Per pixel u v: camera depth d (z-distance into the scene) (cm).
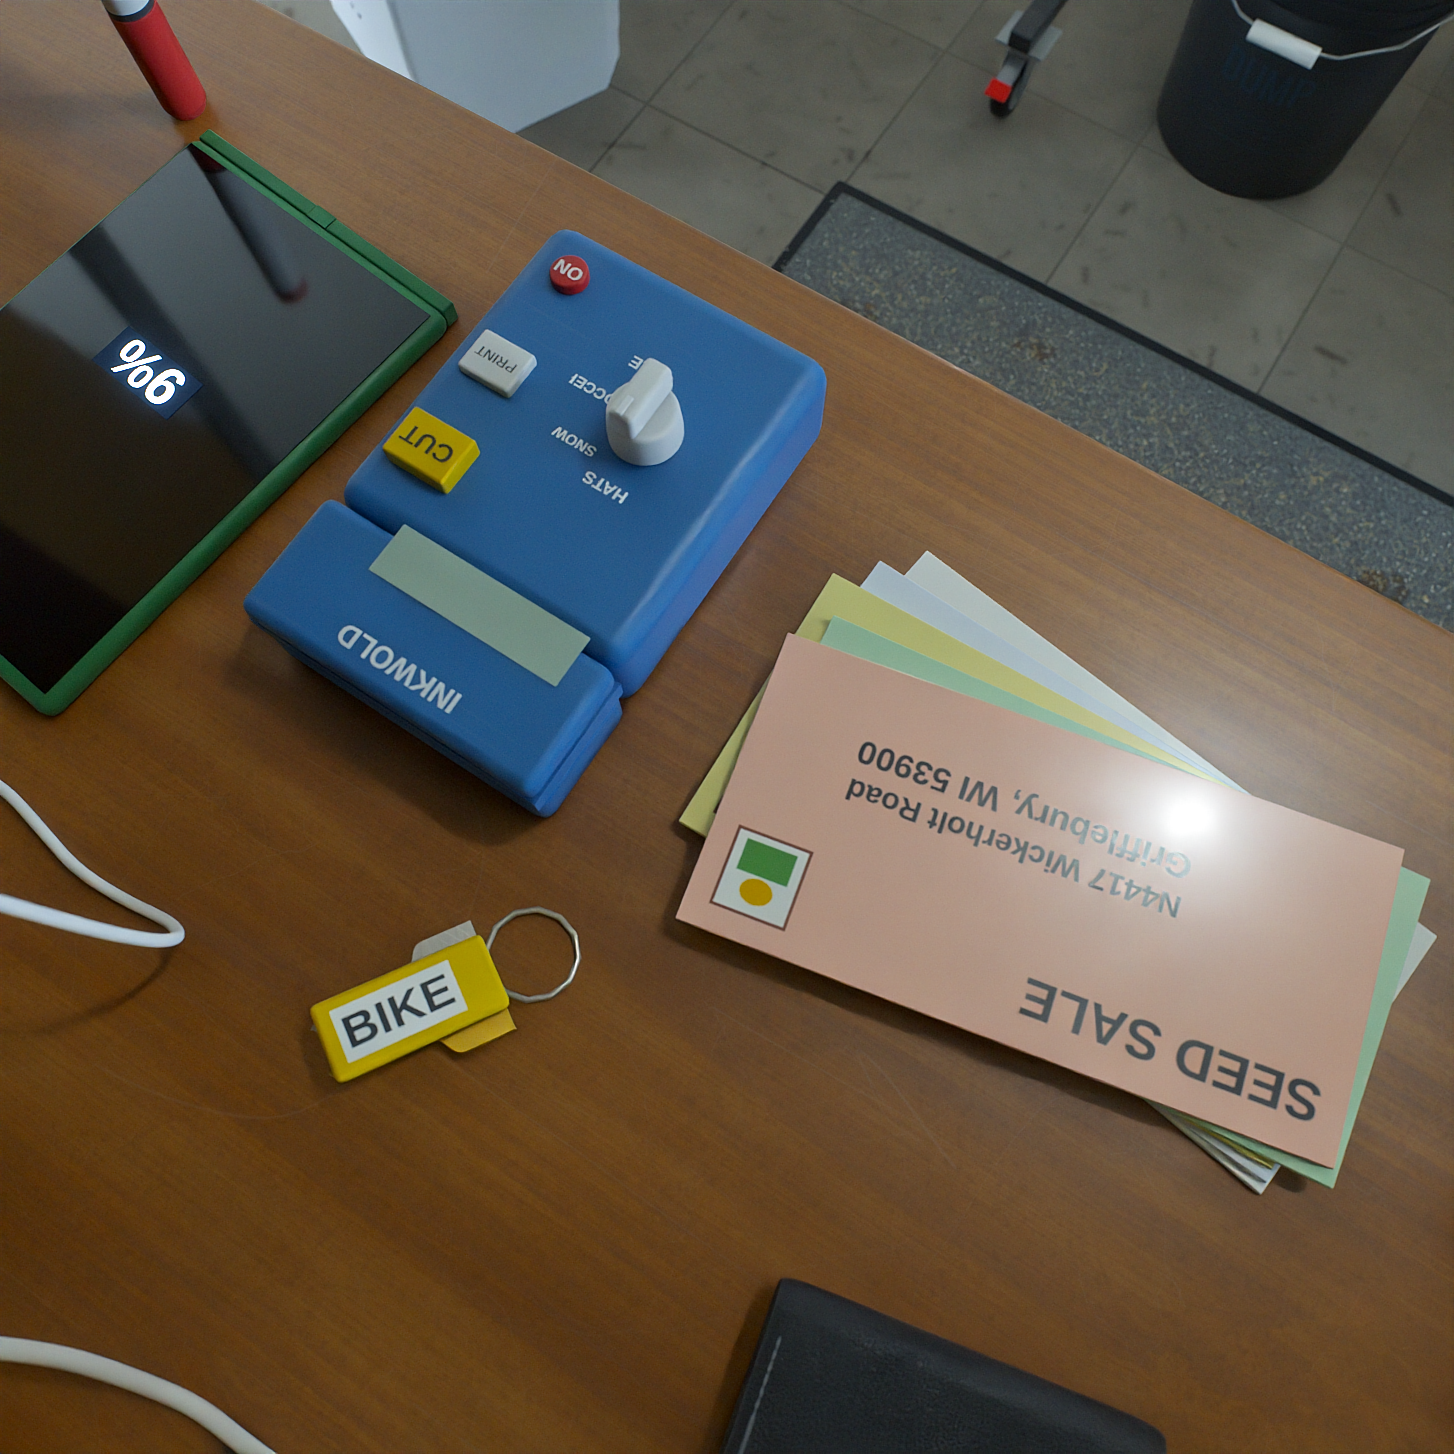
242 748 37.7
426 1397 32.0
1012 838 34.9
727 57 161.7
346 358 40.6
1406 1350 32.0
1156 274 150.2
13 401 40.3
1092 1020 33.3
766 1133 34.0
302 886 36.3
